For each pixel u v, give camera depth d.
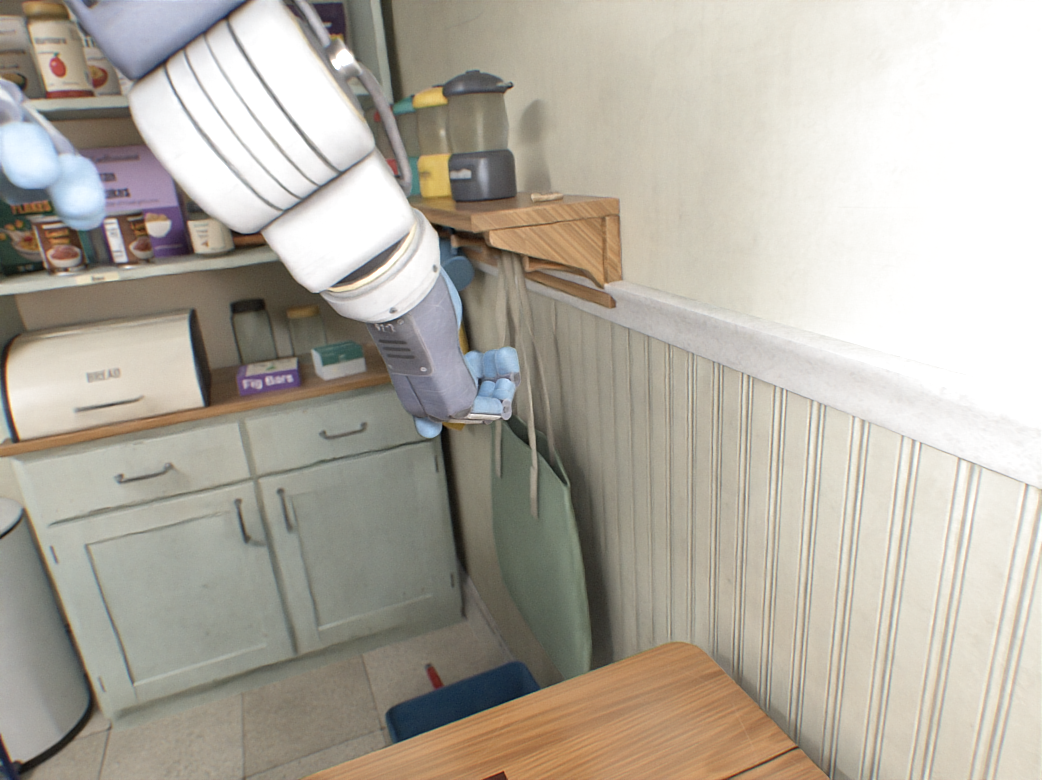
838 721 0.578
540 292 0.982
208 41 0.259
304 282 0.316
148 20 0.252
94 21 0.249
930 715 0.485
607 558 0.965
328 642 1.746
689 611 0.777
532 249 0.724
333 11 1.552
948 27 0.378
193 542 1.551
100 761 1.577
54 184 0.221
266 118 0.257
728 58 0.542
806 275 0.511
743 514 0.644
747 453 0.620
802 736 0.628
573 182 0.833
